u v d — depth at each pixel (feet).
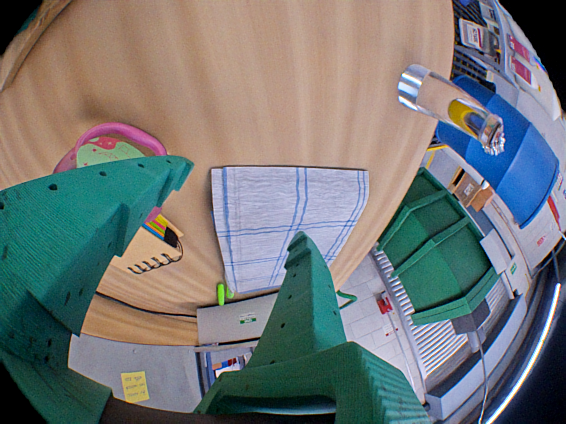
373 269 7.203
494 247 2.106
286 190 0.368
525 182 0.736
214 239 0.518
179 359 1.236
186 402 0.939
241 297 1.122
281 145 0.327
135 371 0.715
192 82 0.207
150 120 0.229
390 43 0.186
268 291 1.126
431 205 3.923
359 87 0.256
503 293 3.392
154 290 0.775
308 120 0.296
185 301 1.002
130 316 0.963
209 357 1.852
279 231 0.437
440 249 3.102
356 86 0.254
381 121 0.318
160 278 0.668
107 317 0.755
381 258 7.292
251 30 0.168
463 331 1.953
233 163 0.335
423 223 3.657
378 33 0.174
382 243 5.524
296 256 0.205
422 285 3.776
